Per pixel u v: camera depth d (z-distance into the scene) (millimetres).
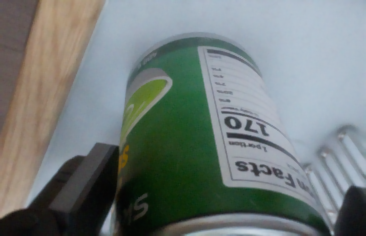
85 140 211
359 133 220
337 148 227
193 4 164
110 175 109
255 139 114
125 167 124
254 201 93
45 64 157
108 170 105
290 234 89
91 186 90
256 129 119
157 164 110
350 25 175
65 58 155
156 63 160
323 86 196
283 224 89
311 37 178
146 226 95
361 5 169
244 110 126
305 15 170
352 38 179
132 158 122
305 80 193
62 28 147
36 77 160
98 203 100
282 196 98
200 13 167
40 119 175
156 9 164
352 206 107
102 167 99
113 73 184
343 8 169
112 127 206
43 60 155
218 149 108
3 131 181
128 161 124
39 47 151
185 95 132
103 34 171
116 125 205
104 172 101
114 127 206
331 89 198
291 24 173
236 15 168
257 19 170
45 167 223
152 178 107
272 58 184
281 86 195
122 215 107
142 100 145
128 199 109
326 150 221
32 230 72
